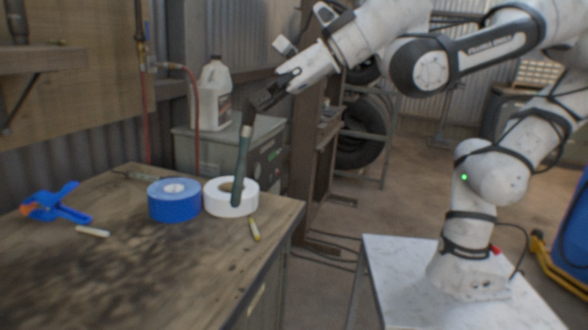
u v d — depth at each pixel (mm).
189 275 660
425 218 2744
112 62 1035
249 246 767
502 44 522
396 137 5098
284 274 1028
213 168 1366
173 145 1617
